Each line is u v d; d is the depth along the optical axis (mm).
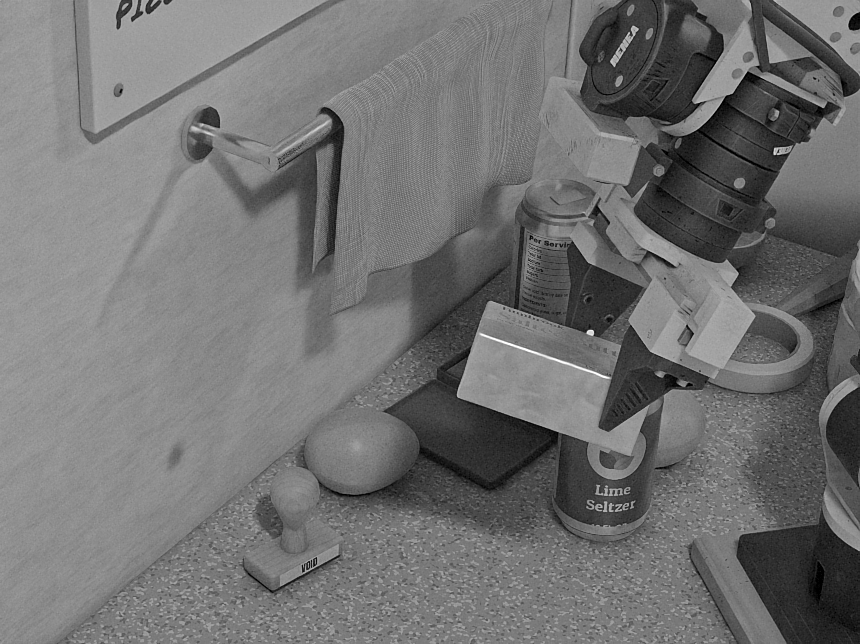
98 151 1148
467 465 1426
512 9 1384
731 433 1477
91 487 1253
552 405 1086
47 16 1070
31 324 1146
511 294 1548
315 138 1220
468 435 1456
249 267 1330
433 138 1333
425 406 1483
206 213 1265
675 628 1295
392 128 1295
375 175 1301
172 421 1310
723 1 1031
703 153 1047
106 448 1254
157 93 1156
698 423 1414
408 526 1371
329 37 1322
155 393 1282
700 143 1048
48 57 1082
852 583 1235
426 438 1450
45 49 1078
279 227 1346
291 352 1415
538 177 1678
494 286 1632
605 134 1003
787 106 1024
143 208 1204
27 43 1064
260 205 1317
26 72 1071
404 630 1283
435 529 1369
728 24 1020
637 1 1025
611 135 1003
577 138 1025
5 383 1143
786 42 1004
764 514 1398
